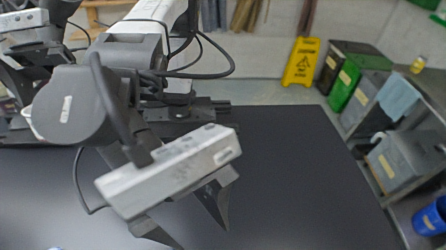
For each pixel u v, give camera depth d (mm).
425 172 1290
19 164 622
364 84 1785
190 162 156
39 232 494
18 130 656
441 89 1177
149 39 245
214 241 537
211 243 533
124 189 135
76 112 158
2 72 287
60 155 663
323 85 2396
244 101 2264
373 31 2133
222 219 270
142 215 229
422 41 1706
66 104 158
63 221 526
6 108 1605
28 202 545
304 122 853
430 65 1678
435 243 1224
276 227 573
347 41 2144
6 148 655
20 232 484
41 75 353
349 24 2061
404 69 1268
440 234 1270
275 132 805
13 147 655
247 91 2378
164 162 149
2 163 615
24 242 469
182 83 586
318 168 714
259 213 598
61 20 319
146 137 232
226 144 169
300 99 2367
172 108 697
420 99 1097
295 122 849
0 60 272
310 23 1903
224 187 221
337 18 1999
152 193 147
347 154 763
